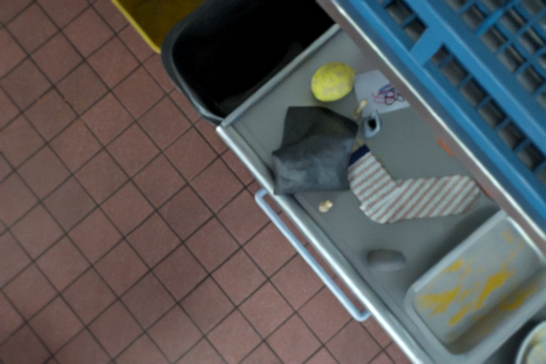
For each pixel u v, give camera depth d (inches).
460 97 17.43
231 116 43.06
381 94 44.43
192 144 80.27
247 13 60.74
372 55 19.11
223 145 80.29
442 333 42.51
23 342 77.41
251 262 78.54
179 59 58.32
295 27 76.33
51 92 81.06
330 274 78.41
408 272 43.01
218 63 67.48
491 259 43.08
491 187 18.56
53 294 78.11
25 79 81.28
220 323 77.70
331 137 40.56
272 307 77.91
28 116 80.69
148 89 81.12
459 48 14.72
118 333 77.53
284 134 43.34
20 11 82.38
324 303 77.98
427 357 41.99
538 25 18.02
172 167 79.96
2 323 77.67
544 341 47.39
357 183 43.55
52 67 81.45
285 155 40.77
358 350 77.34
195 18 55.83
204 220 79.17
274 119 44.24
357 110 42.70
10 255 78.66
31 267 78.48
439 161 43.90
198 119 80.74
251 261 78.56
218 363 77.18
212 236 78.93
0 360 77.22
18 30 82.04
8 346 77.34
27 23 82.16
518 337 47.51
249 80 79.63
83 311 77.84
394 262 40.44
